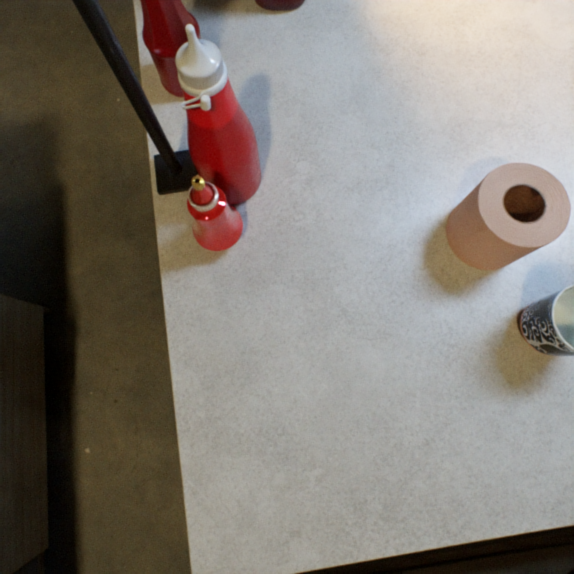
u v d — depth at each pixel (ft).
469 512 1.615
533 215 1.615
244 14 2.154
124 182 4.657
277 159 1.965
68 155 4.743
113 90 4.928
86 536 3.857
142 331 4.278
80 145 4.769
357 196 1.917
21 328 3.678
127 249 4.479
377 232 1.876
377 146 1.973
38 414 3.733
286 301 1.811
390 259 1.847
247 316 1.799
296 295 1.817
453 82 2.046
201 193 1.422
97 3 1.063
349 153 1.967
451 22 2.125
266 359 1.757
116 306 4.340
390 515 1.616
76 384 4.167
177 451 4.012
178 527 3.862
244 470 1.660
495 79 2.046
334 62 2.081
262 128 2.003
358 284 1.824
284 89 2.050
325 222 1.890
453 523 1.607
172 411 4.096
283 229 1.886
